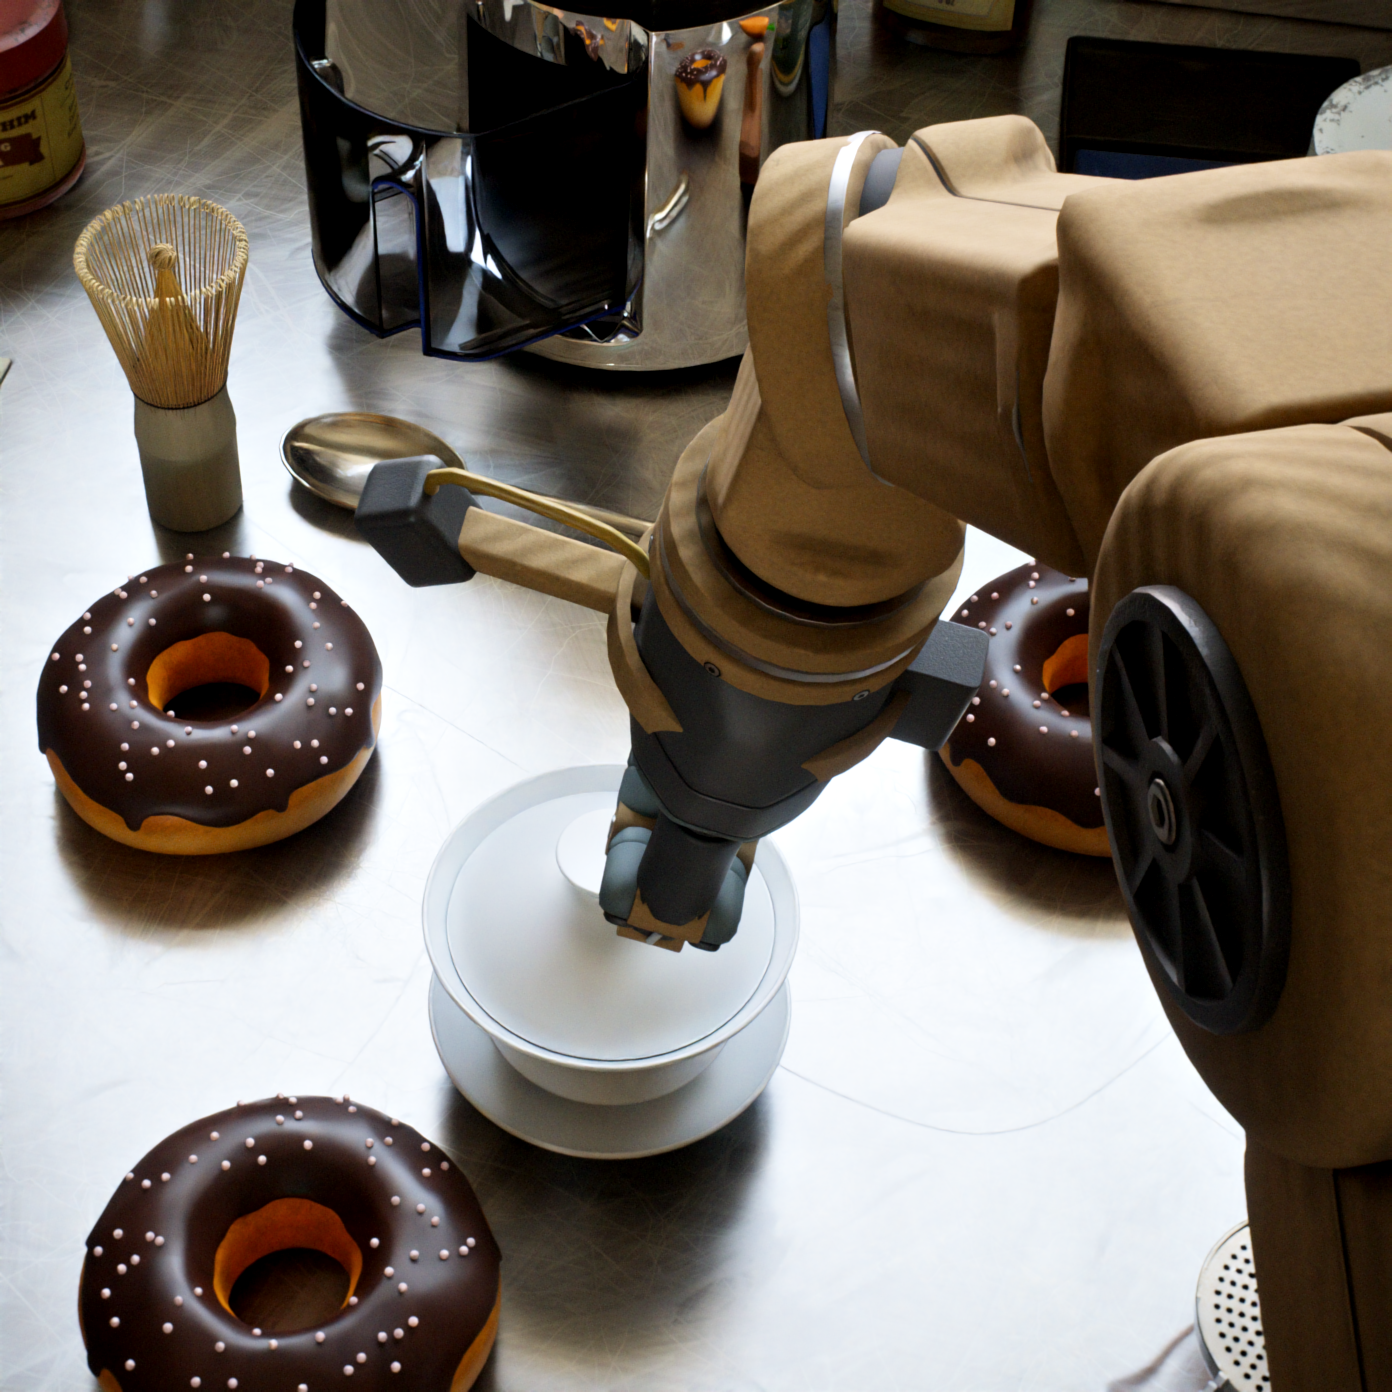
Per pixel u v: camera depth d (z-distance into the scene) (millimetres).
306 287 1027
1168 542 289
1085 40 1117
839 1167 773
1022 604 862
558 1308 744
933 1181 770
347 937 826
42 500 952
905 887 838
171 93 1108
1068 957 821
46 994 813
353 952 823
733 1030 727
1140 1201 766
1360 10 1128
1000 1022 806
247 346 1005
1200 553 281
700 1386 729
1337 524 269
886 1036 802
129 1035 803
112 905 835
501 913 745
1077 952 822
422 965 819
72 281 1030
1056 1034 803
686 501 560
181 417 905
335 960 821
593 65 909
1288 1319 315
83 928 829
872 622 551
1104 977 816
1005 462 375
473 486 586
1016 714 832
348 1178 727
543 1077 753
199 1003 810
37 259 1038
